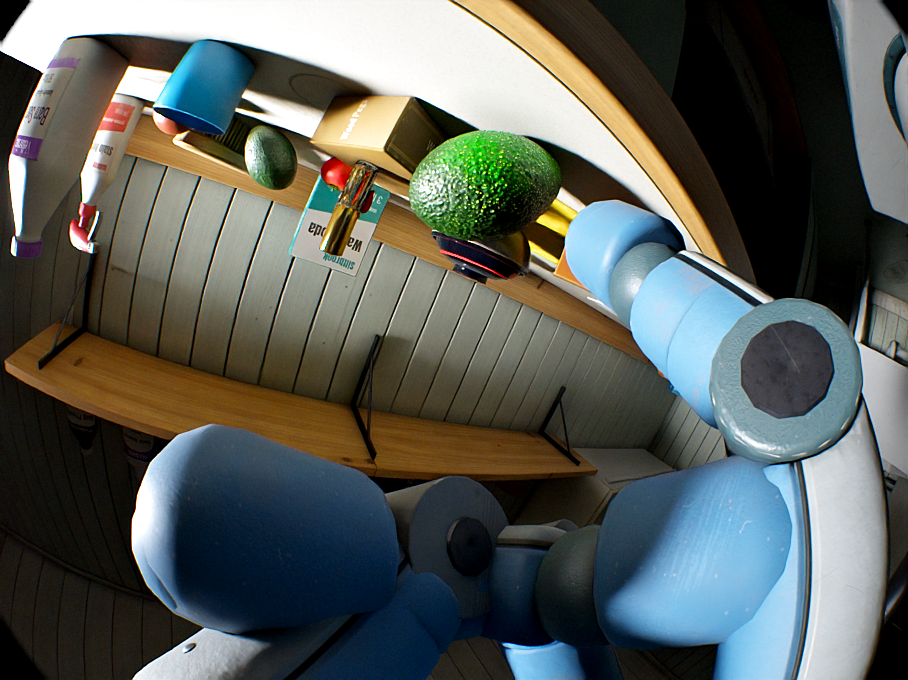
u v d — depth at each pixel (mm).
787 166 647
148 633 496
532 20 87
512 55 114
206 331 613
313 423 675
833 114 376
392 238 731
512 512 1353
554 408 1192
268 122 335
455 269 408
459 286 869
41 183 106
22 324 313
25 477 325
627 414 1532
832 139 459
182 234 526
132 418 372
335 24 117
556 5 87
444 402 971
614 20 127
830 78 279
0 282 233
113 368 430
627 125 128
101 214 309
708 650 928
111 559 549
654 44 145
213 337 624
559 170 194
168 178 469
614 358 1304
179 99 137
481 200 173
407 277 803
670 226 59
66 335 381
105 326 476
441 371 930
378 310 791
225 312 623
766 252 724
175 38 120
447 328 894
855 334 619
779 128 569
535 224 402
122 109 254
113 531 554
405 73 159
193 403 511
